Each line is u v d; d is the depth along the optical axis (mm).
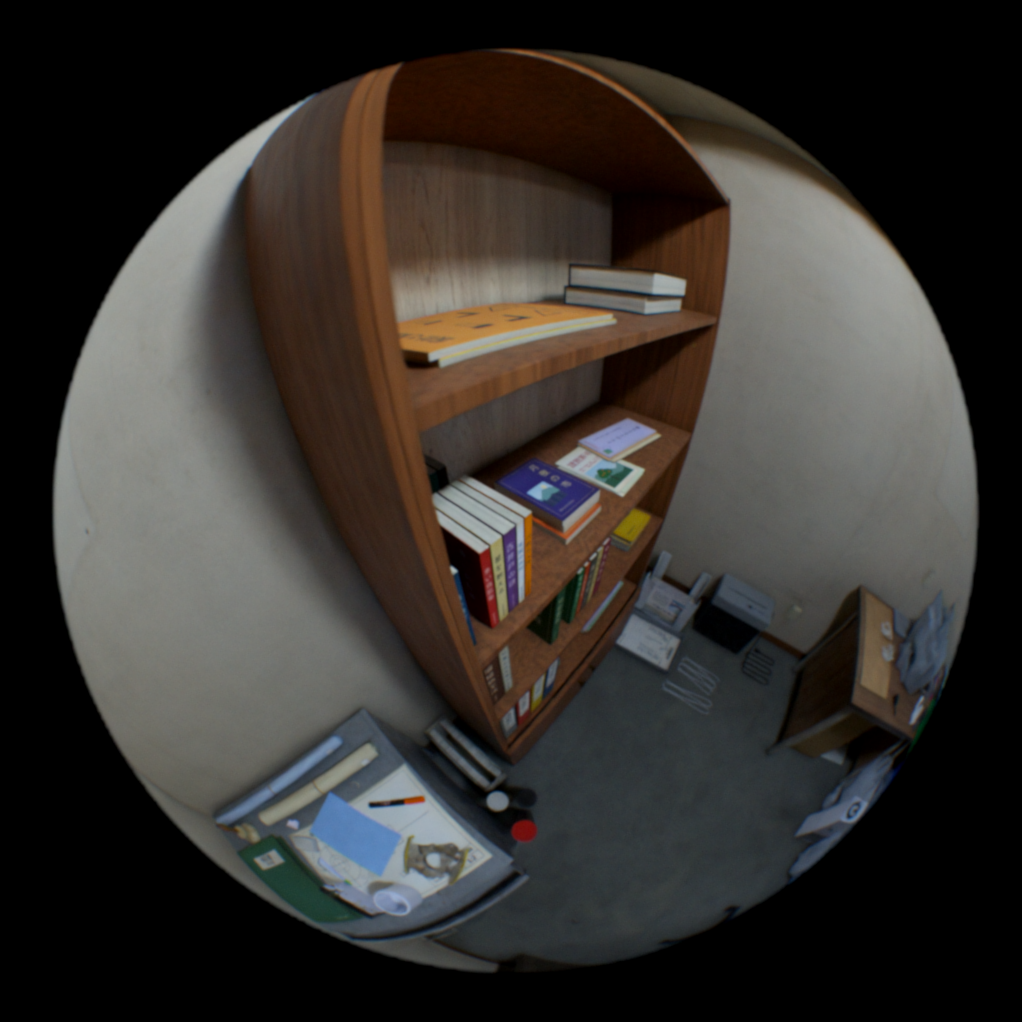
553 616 620
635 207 535
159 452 224
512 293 513
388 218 294
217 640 359
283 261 133
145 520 227
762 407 1027
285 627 467
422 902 317
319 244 97
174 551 274
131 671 200
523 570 396
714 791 944
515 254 470
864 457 770
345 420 175
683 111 345
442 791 622
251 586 392
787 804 732
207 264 170
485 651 382
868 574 895
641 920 438
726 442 1215
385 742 642
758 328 878
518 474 587
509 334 244
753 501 1245
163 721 252
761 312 835
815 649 1172
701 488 1413
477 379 186
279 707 503
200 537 305
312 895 211
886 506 743
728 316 935
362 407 146
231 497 328
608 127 193
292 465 385
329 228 87
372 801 521
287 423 355
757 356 940
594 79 69
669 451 722
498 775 953
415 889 344
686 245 526
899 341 416
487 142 268
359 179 71
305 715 571
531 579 464
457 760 994
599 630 1112
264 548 393
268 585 417
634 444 731
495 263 453
